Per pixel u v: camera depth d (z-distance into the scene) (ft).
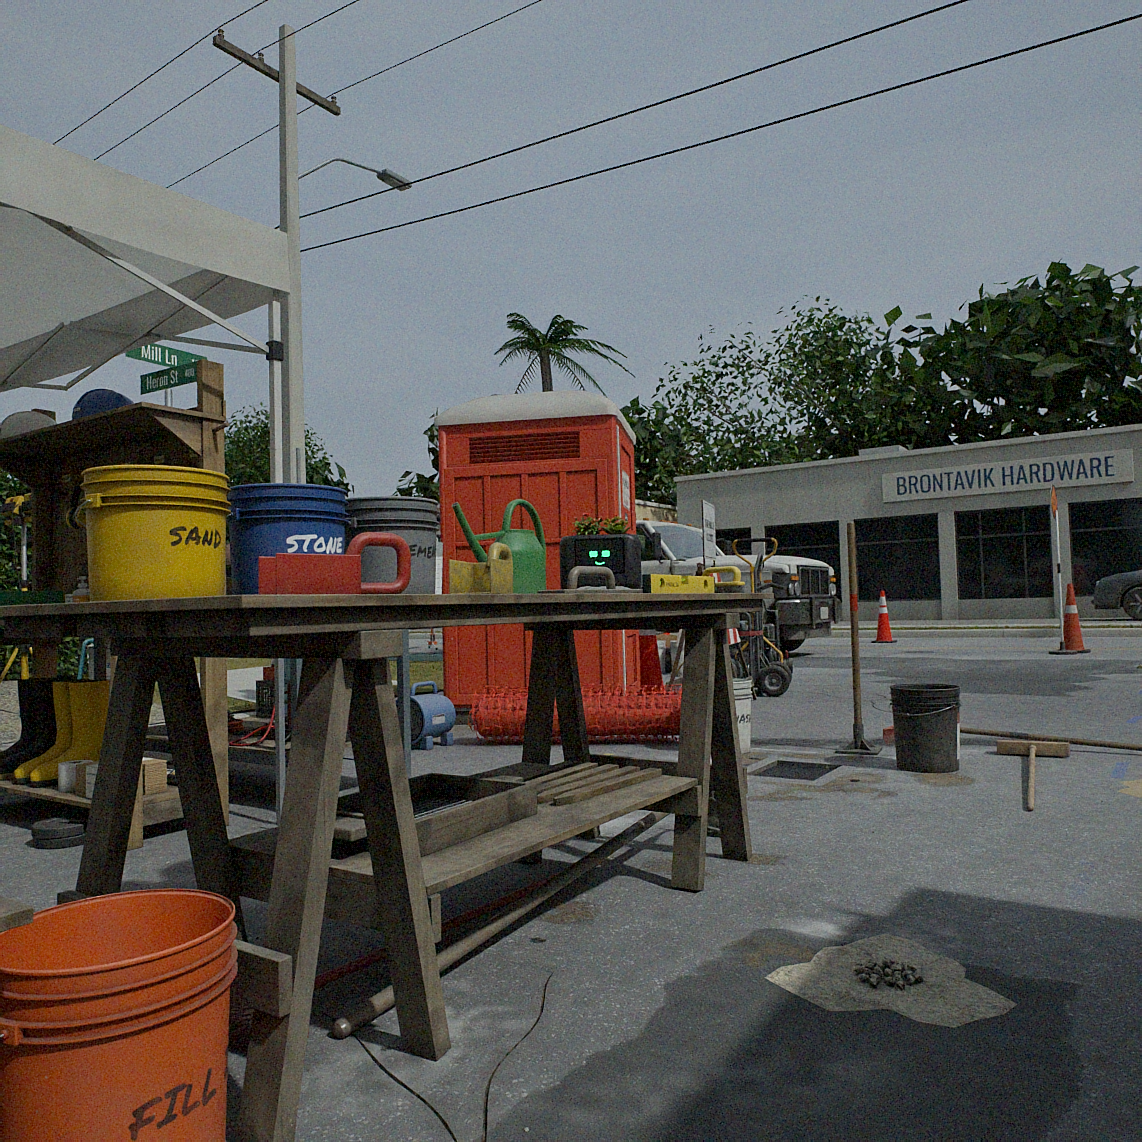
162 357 24.264
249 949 4.308
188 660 5.767
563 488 19.327
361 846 5.818
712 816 9.674
